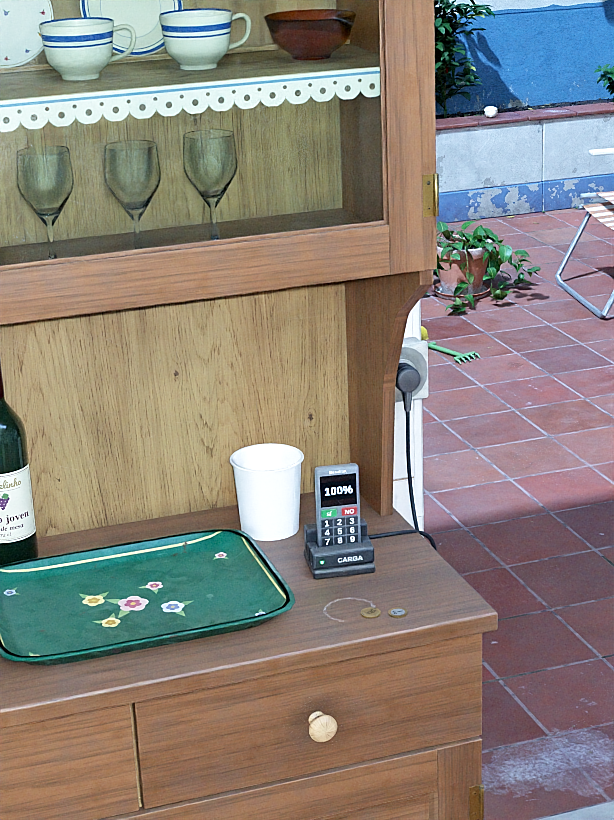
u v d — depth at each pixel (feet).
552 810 9.996
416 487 7.708
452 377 17.624
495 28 25.301
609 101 25.994
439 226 20.595
